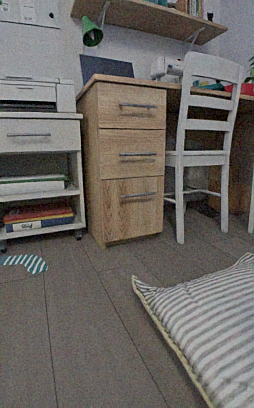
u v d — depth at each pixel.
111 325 0.551
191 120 0.927
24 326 0.545
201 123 0.948
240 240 1.047
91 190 1.036
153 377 0.413
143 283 0.615
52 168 1.297
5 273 0.791
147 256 0.916
